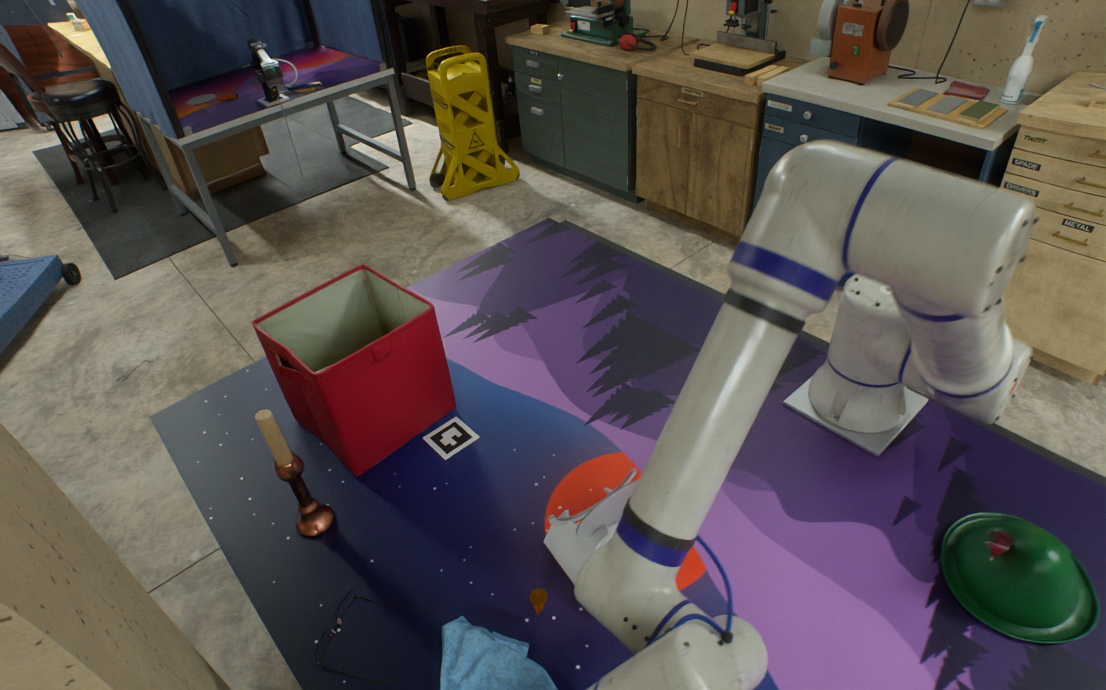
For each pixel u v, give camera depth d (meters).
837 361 1.328
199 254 3.786
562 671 1.035
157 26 3.689
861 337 1.250
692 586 1.131
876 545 1.166
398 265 3.521
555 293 1.846
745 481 1.295
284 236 3.871
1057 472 1.252
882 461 1.309
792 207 0.750
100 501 2.378
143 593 1.035
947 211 0.649
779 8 3.175
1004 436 1.337
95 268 3.773
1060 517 1.175
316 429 1.433
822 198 0.728
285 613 1.143
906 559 1.139
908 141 2.969
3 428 0.814
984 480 1.253
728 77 3.043
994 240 0.619
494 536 1.237
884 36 2.539
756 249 0.773
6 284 3.339
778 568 1.146
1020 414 2.393
